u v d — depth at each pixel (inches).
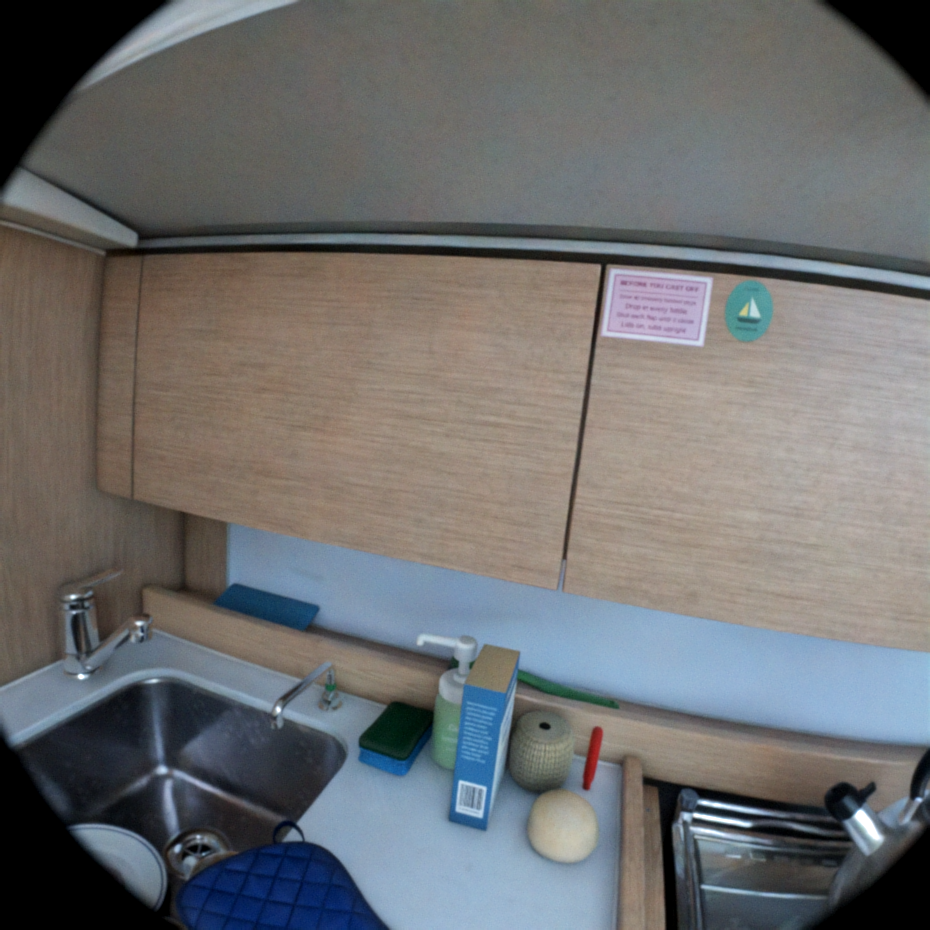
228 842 22.69
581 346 19.19
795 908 16.89
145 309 24.21
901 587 17.19
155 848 21.05
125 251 25.89
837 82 10.20
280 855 15.31
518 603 28.29
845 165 12.95
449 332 20.40
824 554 17.80
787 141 12.75
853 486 17.32
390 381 21.26
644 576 19.53
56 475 23.97
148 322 24.24
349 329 21.47
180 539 33.34
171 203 20.99
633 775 21.98
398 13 10.29
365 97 13.47
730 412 18.14
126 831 20.88
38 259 21.00
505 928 14.71
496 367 20.08
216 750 25.84
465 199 18.38
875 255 16.47
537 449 20.03
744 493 18.31
